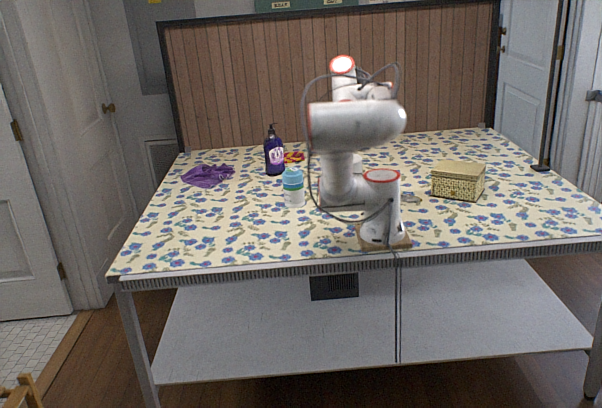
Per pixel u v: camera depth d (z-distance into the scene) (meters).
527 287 2.188
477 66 2.598
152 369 1.883
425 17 2.489
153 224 1.886
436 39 2.535
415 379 2.045
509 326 1.960
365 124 1.146
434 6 2.470
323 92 2.621
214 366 1.874
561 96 3.168
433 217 1.769
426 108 2.678
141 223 1.902
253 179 2.248
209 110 2.636
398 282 2.296
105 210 2.865
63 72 2.475
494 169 2.146
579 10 2.915
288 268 1.545
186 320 2.148
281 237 1.714
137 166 3.208
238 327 2.078
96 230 2.665
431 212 1.807
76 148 2.506
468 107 2.685
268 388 2.058
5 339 2.489
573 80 3.047
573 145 3.215
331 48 2.532
